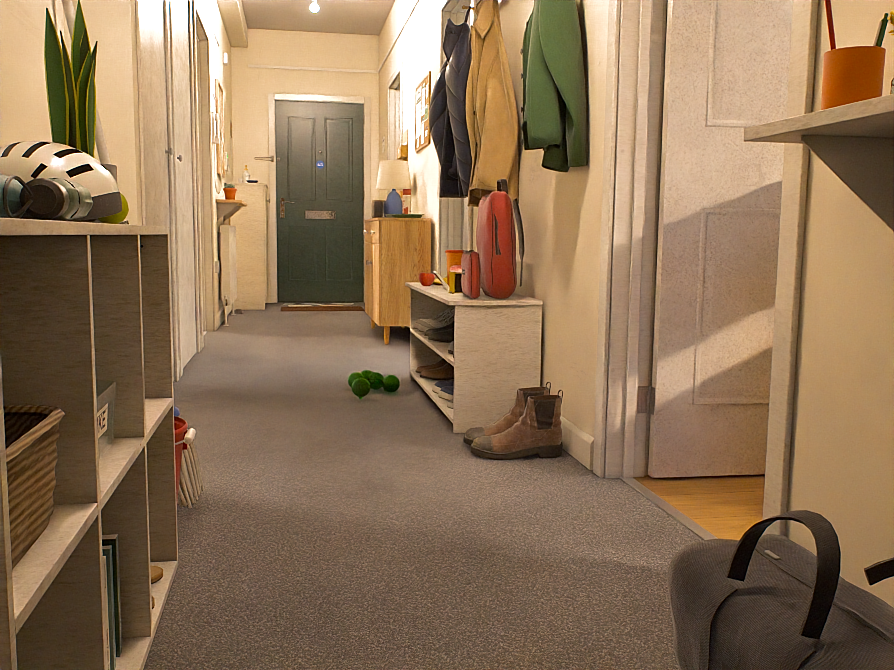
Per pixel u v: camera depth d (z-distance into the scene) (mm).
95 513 1043
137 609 1431
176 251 4045
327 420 3195
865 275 1344
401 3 6750
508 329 3005
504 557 1854
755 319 2435
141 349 1381
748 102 2353
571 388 2760
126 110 3006
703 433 2458
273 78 8299
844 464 1400
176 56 4193
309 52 8330
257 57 8248
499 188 3131
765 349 2451
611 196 2375
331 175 8510
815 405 1476
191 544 1909
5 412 996
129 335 1375
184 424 1968
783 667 995
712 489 2374
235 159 8327
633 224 2379
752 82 2348
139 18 3063
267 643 1453
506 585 1705
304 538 1955
